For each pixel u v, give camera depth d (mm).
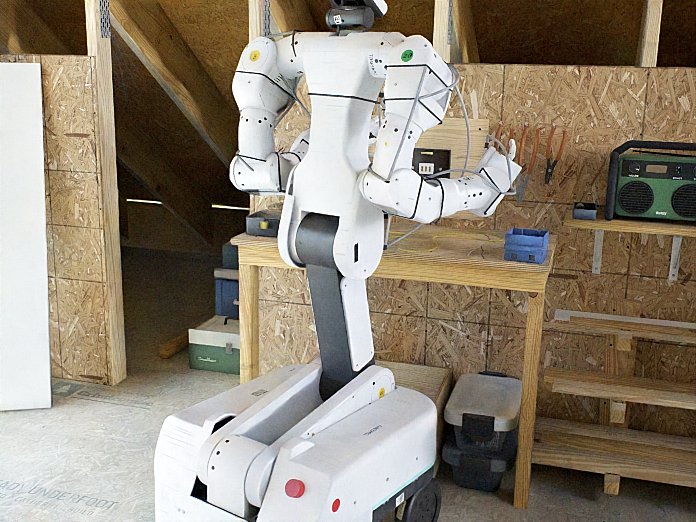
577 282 2546
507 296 2621
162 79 3315
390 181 1759
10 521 2237
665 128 2375
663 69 2342
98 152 2943
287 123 2709
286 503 1773
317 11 3097
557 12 2853
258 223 2418
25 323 2925
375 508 1893
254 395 2144
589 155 2453
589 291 2542
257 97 2021
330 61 1934
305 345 2870
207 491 1891
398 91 1768
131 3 3047
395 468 1942
